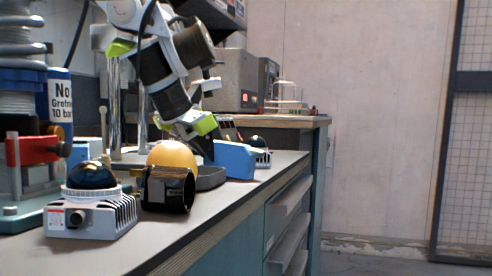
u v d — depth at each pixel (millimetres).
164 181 486
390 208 3119
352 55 3002
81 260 339
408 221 3105
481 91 2786
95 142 966
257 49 3151
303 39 3061
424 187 3039
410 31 2889
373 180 3114
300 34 3060
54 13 1223
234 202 579
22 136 491
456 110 2853
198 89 752
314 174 1917
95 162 408
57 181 533
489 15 2764
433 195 3033
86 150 676
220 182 701
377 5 2910
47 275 306
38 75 491
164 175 490
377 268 2913
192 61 690
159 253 365
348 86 3044
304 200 1928
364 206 3162
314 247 2073
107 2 673
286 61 3115
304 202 1930
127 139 1496
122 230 408
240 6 2928
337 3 2967
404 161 3041
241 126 1496
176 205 491
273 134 1477
